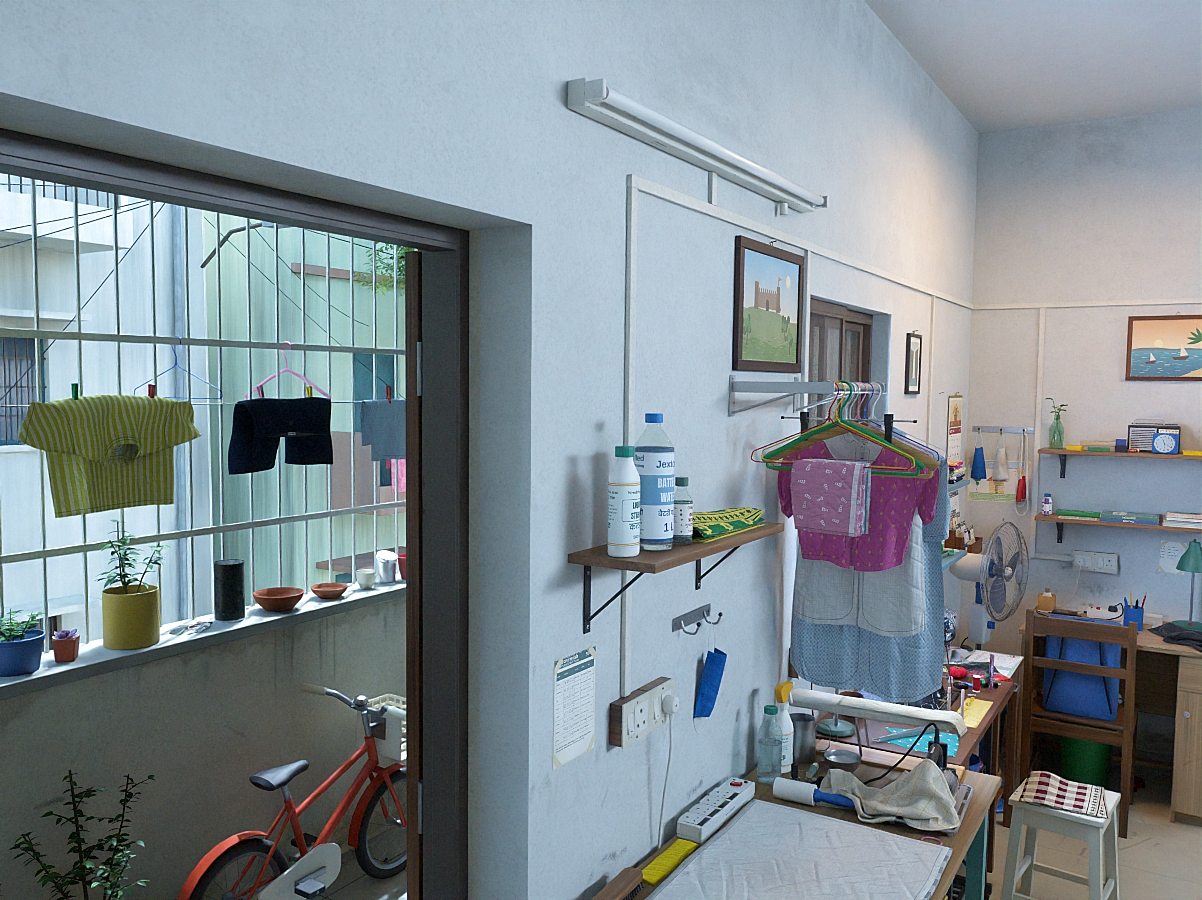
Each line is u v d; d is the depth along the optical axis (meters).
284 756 3.502
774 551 2.772
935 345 4.312
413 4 1.432
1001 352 4.880
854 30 3.157
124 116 1.062
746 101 2.460
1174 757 4.093
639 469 1.881
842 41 3.062
